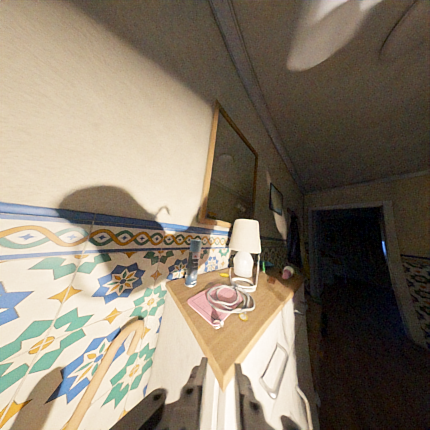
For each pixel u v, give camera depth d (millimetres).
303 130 1279
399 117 1172
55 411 306
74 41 336
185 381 264
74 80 326
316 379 732
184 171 528
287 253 1670
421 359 1505
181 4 557
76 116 320
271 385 315
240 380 86
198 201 580
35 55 298
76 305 309
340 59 845
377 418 934
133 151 394
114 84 375
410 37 771
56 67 312
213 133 637
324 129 1260
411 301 1748
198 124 594
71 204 304
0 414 271
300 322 594
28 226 270
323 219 5133
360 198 2171
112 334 353
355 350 1371
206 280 493
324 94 996
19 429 284
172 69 508
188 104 556
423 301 1710
